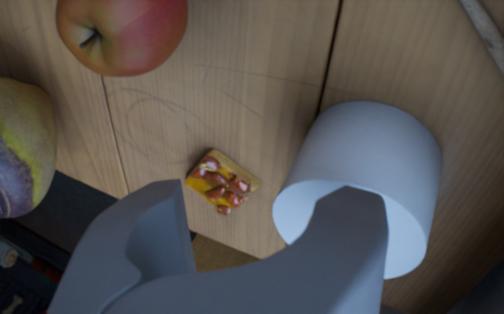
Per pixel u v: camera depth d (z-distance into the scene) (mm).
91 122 375
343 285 110
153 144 360
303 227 249
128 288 115
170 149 355
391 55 218
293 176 233
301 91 260
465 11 181
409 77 222
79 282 117
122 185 433
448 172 256
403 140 226
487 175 244
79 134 398
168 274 170
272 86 266
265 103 279
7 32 331
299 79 254
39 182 326
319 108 276
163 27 200
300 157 243
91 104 355
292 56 244
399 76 225
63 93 361
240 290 112
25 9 301
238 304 107
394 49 214
